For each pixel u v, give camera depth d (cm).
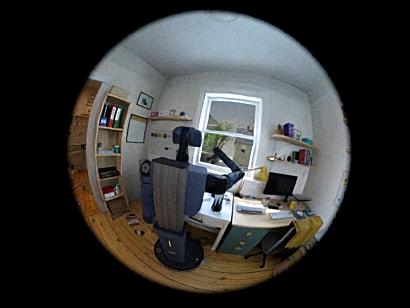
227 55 79.0
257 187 110.9
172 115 122.8
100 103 43.2
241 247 55.2
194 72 131.6
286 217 53.0
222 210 75.0
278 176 86.4
